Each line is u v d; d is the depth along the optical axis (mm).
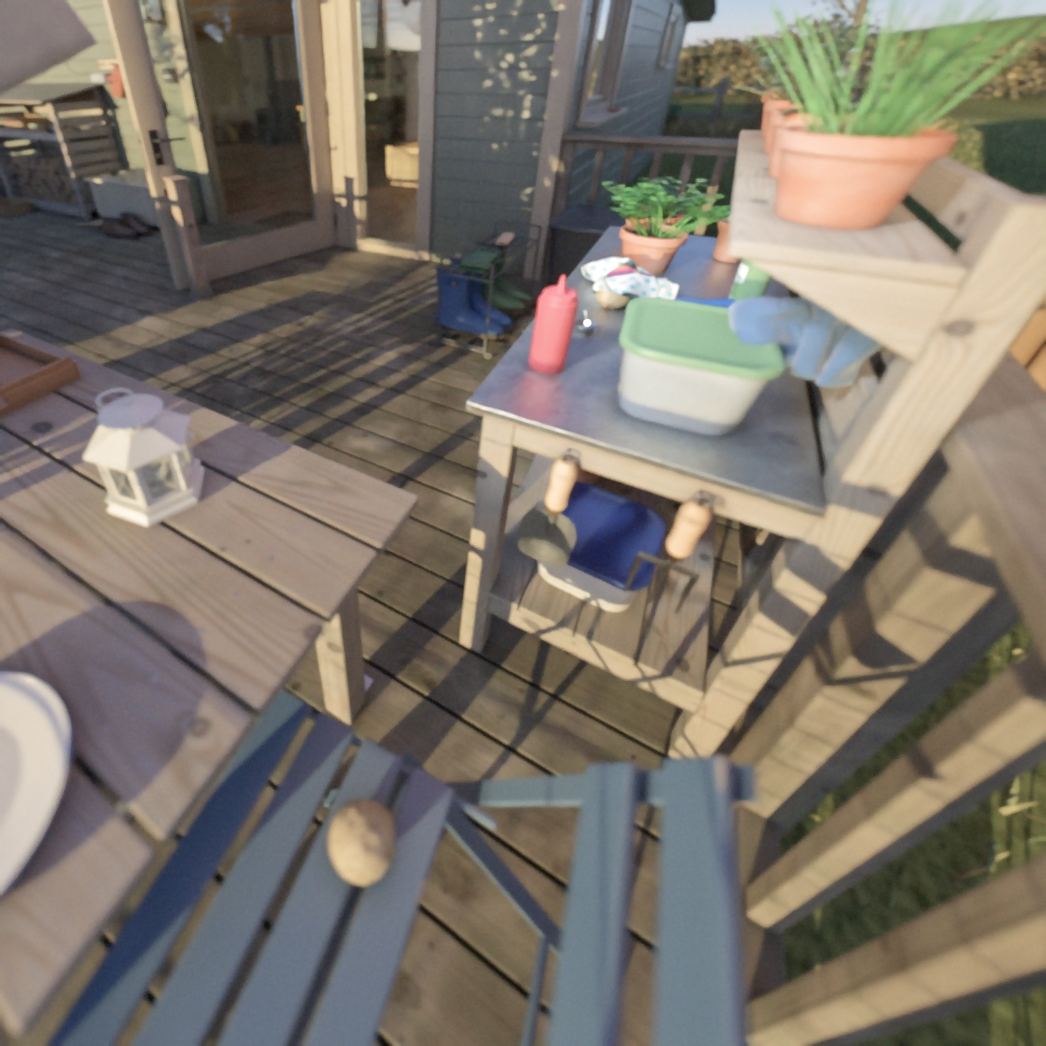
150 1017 439
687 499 663
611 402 751
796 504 577
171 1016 439
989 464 446
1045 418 501
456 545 1328
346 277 3023
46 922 362
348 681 894
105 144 4221
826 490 587
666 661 851
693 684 819
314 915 490
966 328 447
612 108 3251
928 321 458
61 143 3963
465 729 961
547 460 1285
